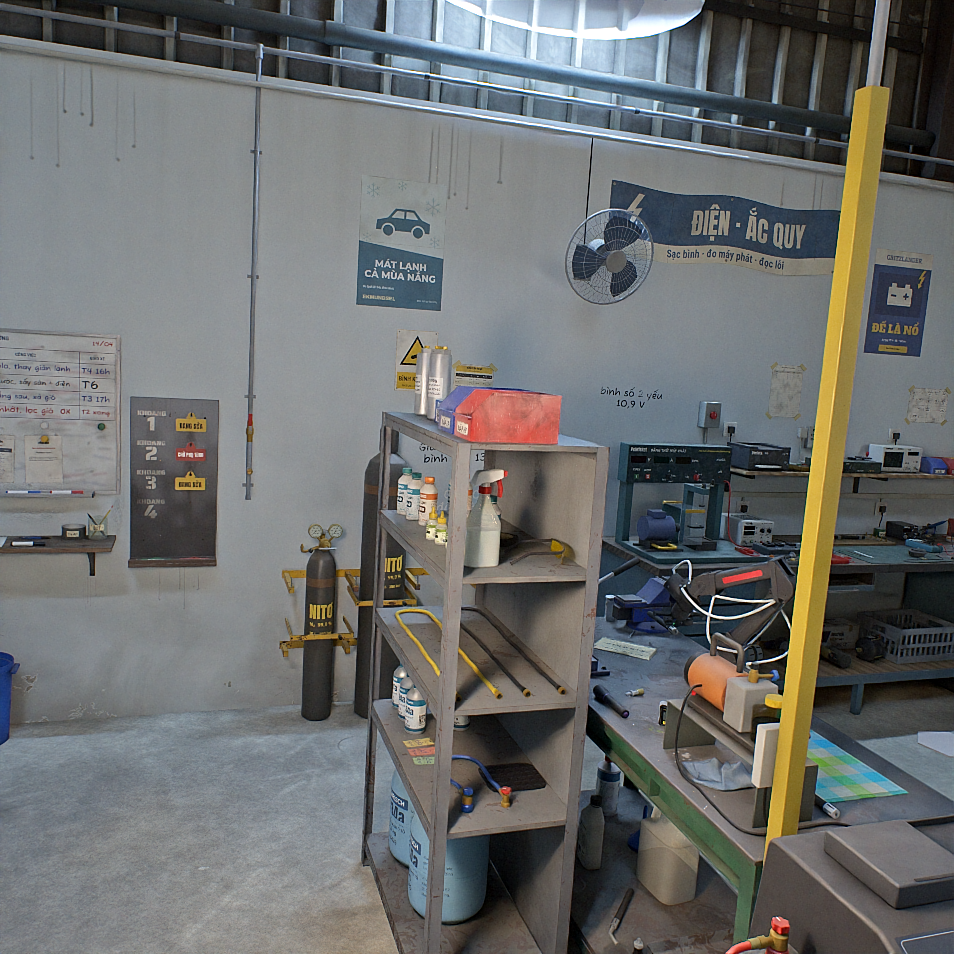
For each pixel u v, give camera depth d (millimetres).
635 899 2667
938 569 4593
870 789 2023
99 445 3875
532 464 2647
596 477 2166
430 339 4273
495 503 2403
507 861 2802
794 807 1645
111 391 3856
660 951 2428
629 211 4078
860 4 4954
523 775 2523
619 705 2363
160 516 3979
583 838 2823
